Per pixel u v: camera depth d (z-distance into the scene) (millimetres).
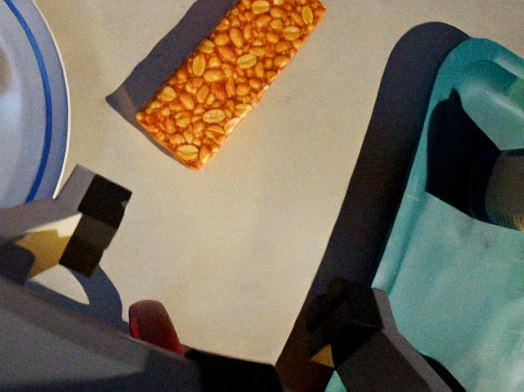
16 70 226
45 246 87
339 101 267
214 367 58
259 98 243
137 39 252
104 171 233
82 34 247
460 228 260
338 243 247
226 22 248
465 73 274
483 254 260
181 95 235
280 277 237
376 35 281
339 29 277
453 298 249
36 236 82
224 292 230
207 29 261
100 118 239
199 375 56
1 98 225
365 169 261
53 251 91
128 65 248
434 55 288
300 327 232
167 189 237
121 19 253
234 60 244
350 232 250
